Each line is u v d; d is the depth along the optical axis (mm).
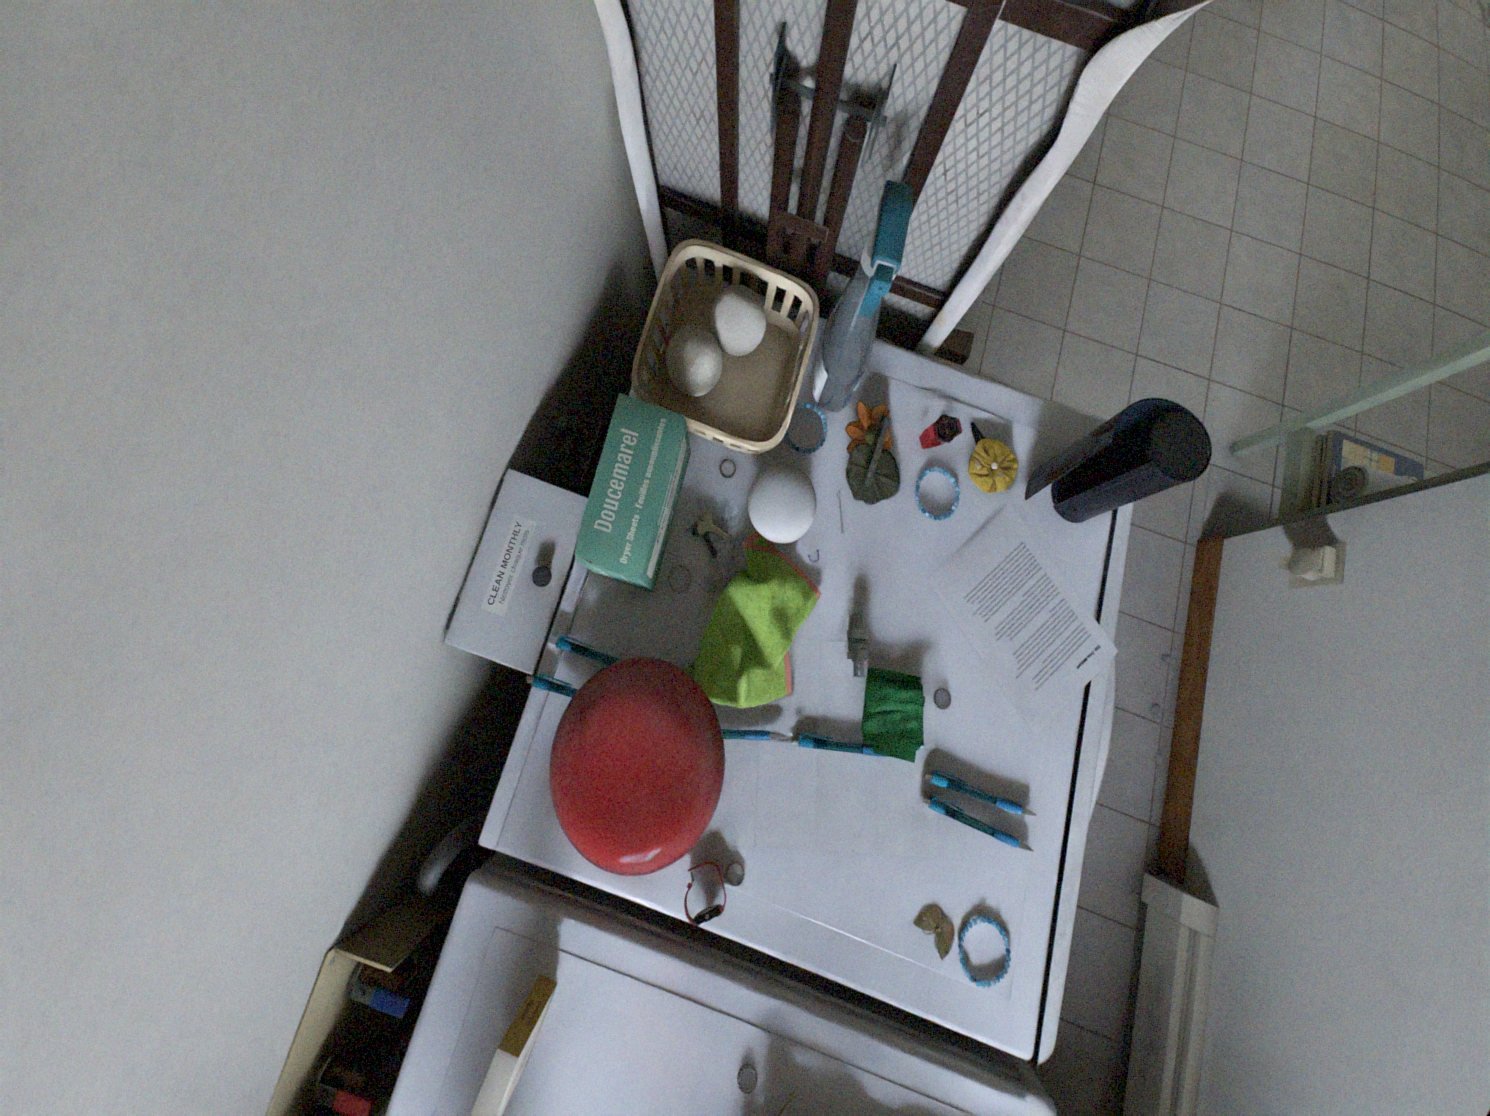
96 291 276
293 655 456
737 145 607
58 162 250
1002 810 650
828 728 655
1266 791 1349
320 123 364
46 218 251
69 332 270
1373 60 2082
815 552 690
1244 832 1374
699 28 516
